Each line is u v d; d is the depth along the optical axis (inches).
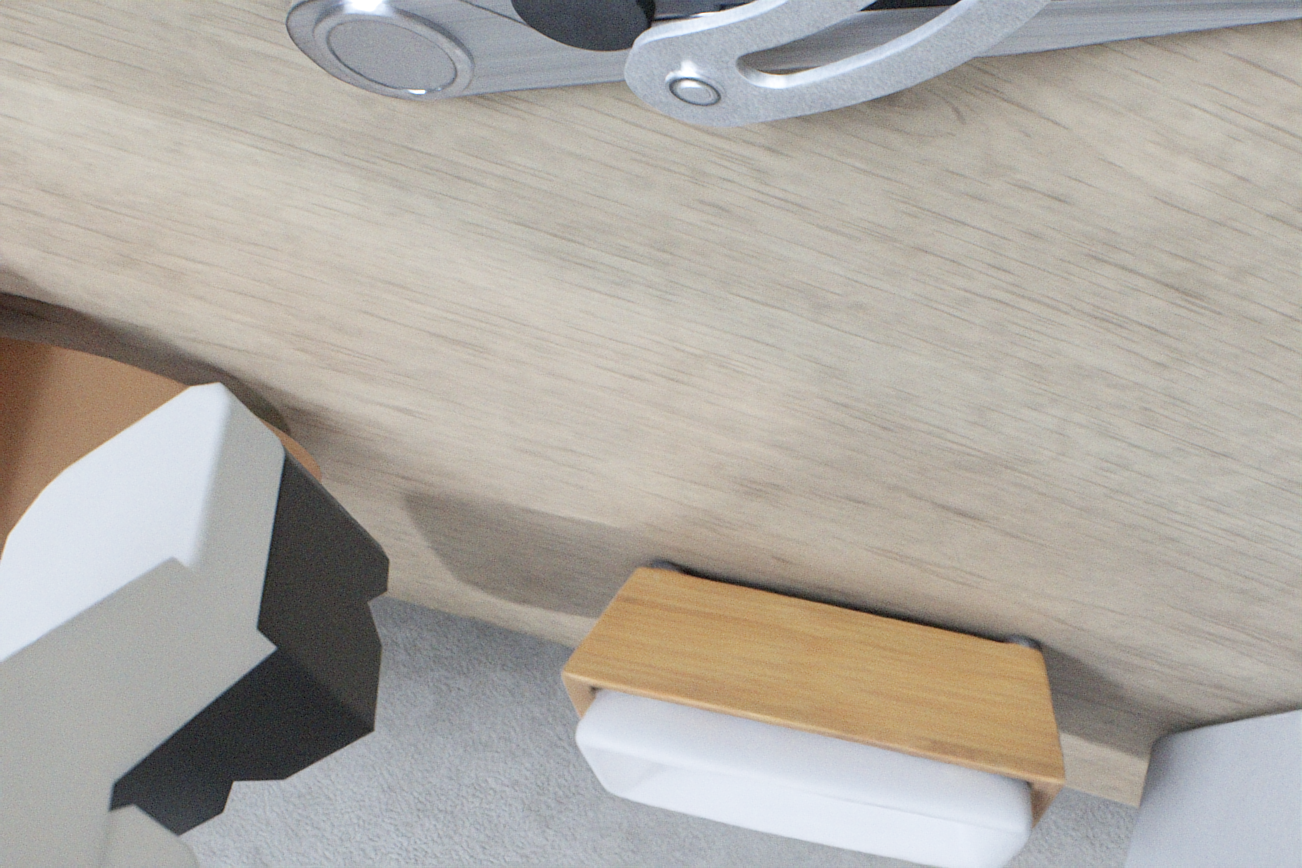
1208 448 12.70
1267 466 12.76
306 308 13.60
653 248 11.44
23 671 2.90
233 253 12.77
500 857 24.27
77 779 2.92
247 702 3.82
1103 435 12.92
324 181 11.32
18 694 2.87
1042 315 11.23
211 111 10.60
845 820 21.14
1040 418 12.88
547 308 12.75
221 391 3.91
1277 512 13.58
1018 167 9.50
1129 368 11.71
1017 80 8.66
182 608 3.43
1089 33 7.91
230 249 12.71
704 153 10.07
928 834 21.13
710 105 8.83
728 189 10.45
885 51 8.11
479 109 10.03
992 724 18.05
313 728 3.91
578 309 12.66
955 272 10.91
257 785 23.39
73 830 2.87
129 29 9.73
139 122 10.90
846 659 18.22
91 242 13.01
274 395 15.82
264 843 23.38
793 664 18.15
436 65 9.27
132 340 15.04
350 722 3.91
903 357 12.35
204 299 13.79
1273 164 8.87
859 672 18.17
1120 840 26.91
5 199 12.46
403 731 23.99
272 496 3.90
